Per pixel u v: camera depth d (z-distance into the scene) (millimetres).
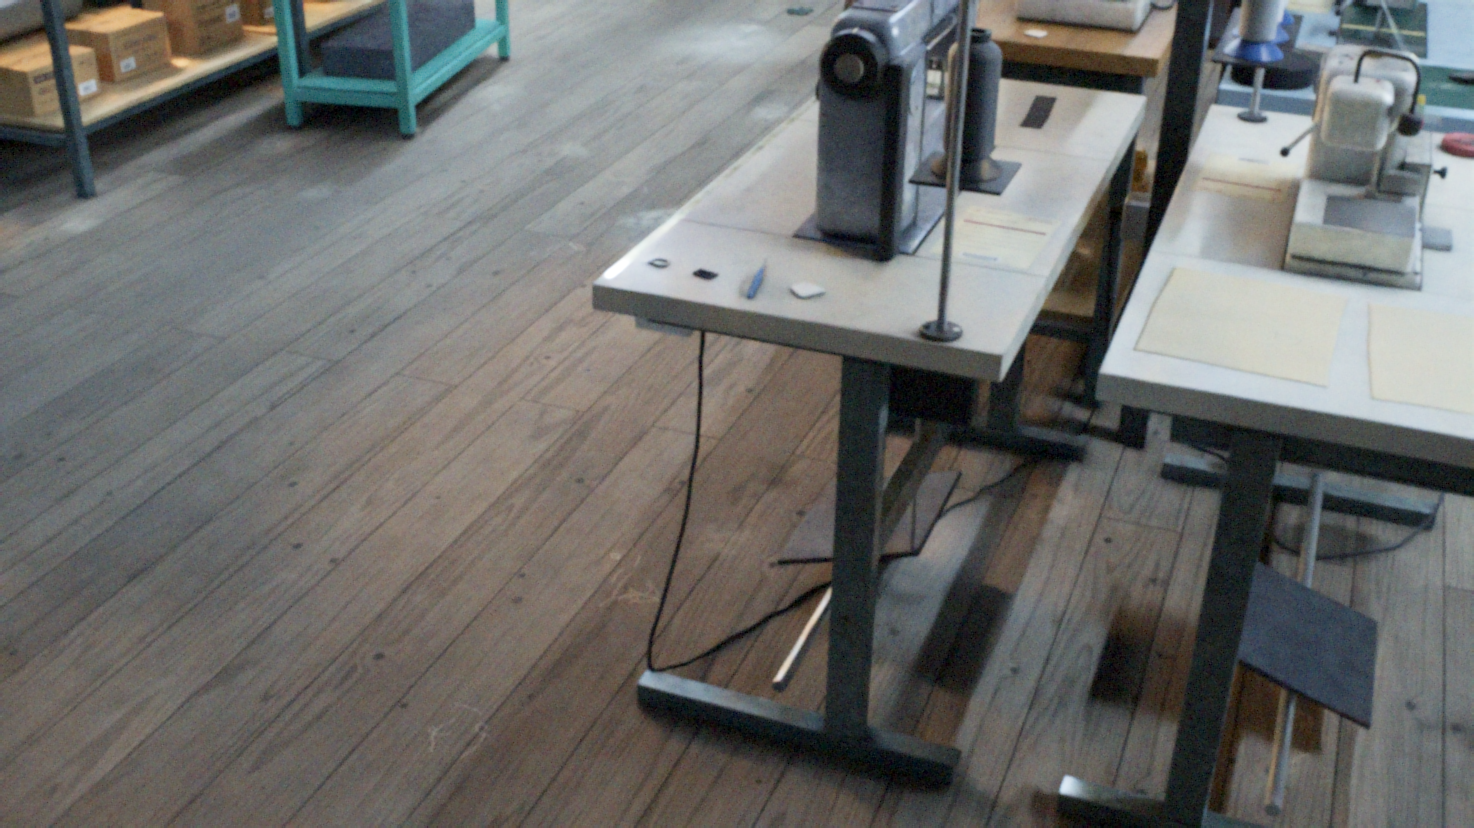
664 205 4553
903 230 2355
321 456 3271
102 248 4249
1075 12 3253
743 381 3584
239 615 2776
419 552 2959
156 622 2755
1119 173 3227
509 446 3314
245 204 4543
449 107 5355
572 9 6535
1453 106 2948
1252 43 2480
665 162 4878
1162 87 5634
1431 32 3430
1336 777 2423
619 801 2369
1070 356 3710
